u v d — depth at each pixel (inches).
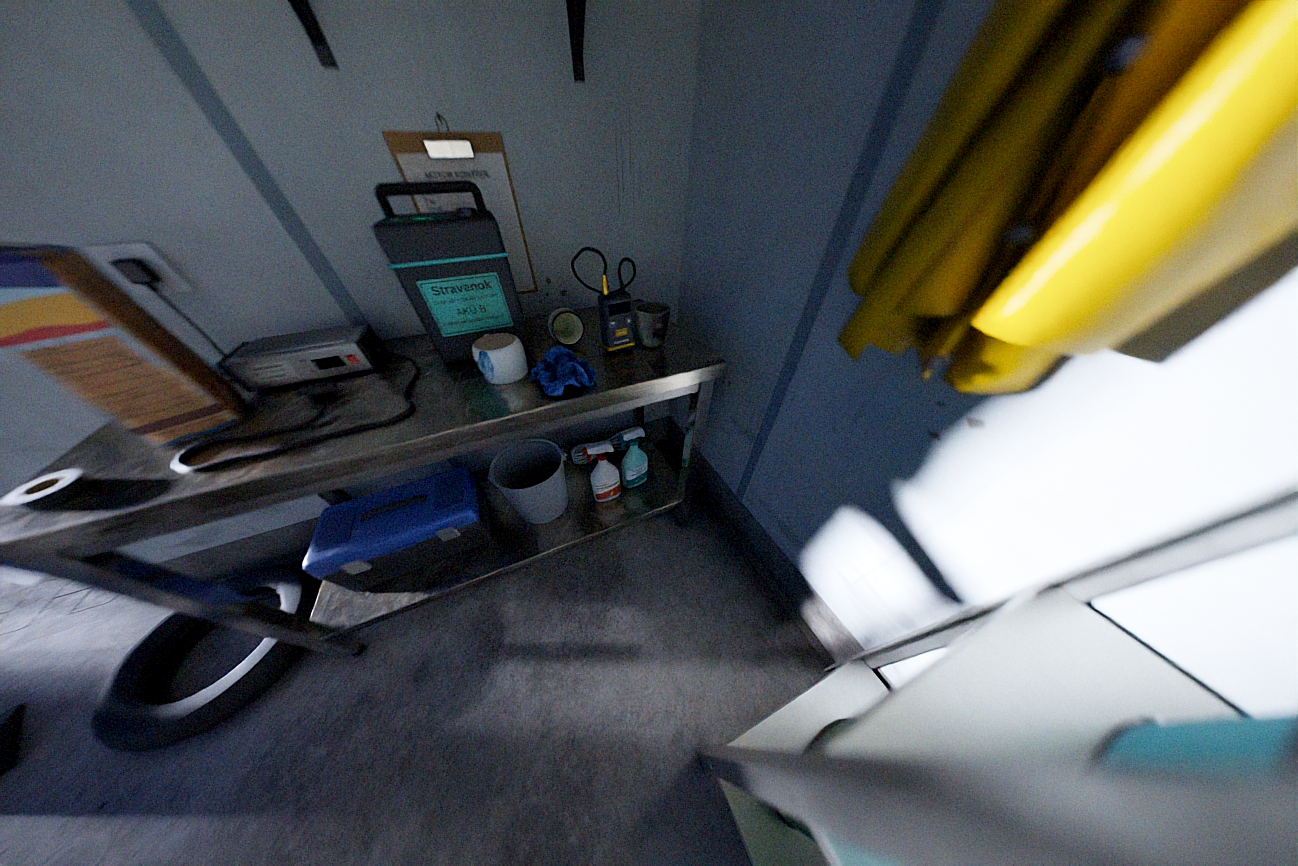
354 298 28.39
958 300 12.51
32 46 16.46
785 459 31.65
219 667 34.25
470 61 22.39
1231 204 7.94
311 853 24.82
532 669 33.63
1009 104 10.10
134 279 21.83
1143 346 11.68
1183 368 11.09
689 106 28.99
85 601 39.80
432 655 34.75
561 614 37.69
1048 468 14.86
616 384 24.21
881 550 24.51
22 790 27.64
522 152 26.53
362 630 36.76
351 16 19.47
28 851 25.13
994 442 16.39
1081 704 12.04
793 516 33.10
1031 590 15.38
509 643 35.50
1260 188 7.75
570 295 35.85
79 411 26.06
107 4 16.52
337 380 25.40
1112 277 9.27
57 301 14.69
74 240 20.72
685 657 34.21
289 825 25.90
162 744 28.13
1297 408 9.61
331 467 18.81
